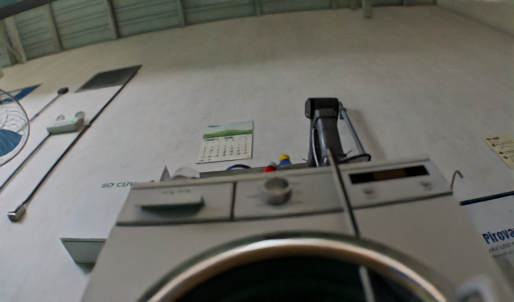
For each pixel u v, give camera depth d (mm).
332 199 532
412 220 467
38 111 2787
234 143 1868
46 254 1239
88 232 1137
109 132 2216
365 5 4359
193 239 497
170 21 5471
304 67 2841
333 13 4931
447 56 2769
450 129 1711
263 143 1839
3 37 5345
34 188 1666
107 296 409
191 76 3011
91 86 3440
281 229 495
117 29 5519
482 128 1670
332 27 4080
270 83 2603
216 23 5254
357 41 3406
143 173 1447
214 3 5322
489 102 1923
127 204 582
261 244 413
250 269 398
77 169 1835
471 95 2040
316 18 4687
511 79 2204
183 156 1822
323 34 3798
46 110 2851
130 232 522
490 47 2936
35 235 1349
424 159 590
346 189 548
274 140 1852
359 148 1569
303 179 588
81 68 4075
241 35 4218
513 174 1296
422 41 3238
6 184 1773
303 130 1907
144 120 2307
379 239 448
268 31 4236
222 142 1894
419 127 1774
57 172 1831
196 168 1705
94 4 5270
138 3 5295
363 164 605
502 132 1604
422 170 558
